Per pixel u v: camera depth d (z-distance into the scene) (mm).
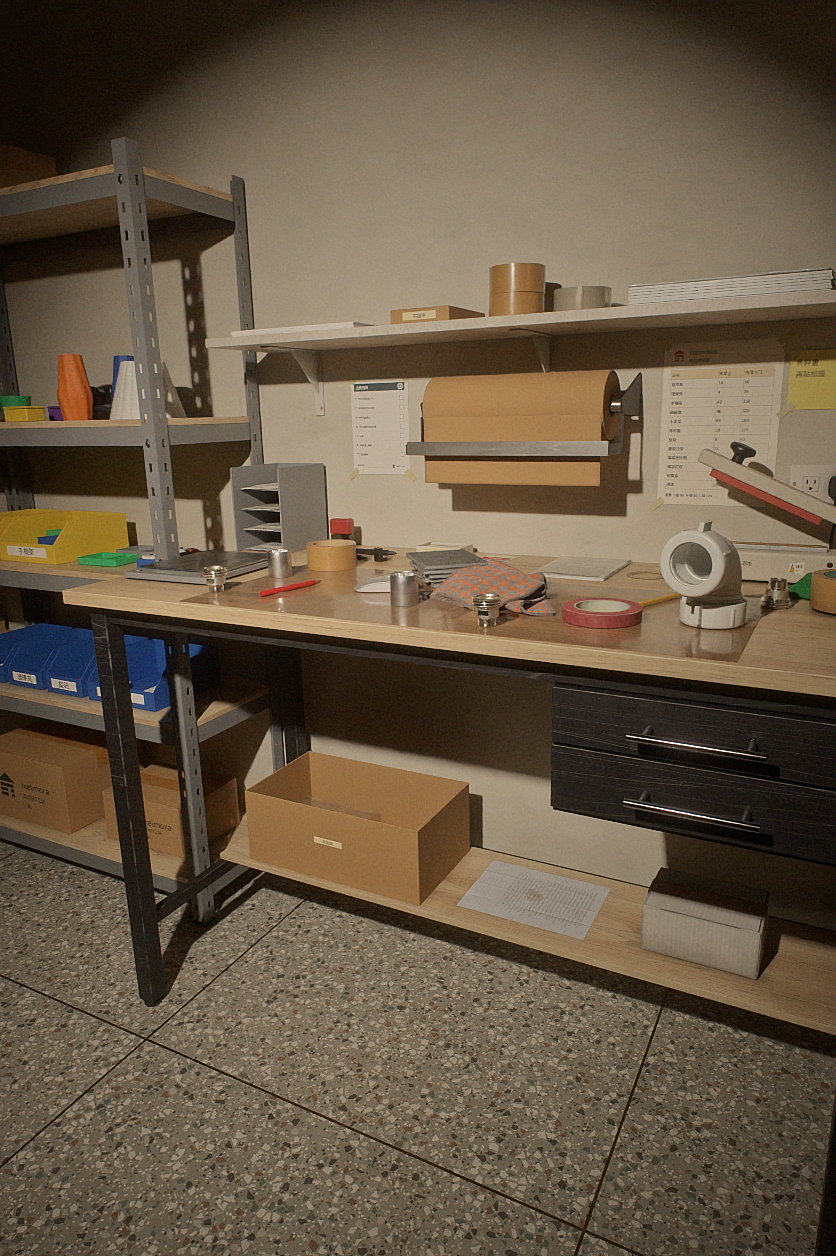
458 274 1714
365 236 1790
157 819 2123
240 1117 1475
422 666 1982
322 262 1852
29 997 1795
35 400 2376
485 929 1633
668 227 1512
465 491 1823
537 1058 1594
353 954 1913
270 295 1934
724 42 1406
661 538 1650
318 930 2005
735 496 1567
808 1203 1293
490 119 1612
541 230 1617
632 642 1100
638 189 1520
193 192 1758
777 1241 1235
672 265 1524
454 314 1555
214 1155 1401
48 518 2236
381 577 1449
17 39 2099
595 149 1538
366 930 2000
